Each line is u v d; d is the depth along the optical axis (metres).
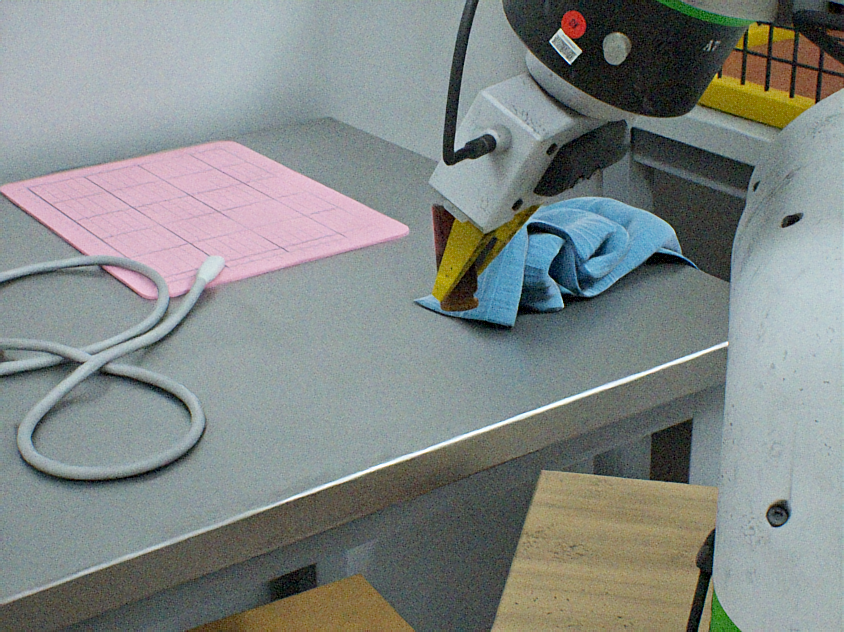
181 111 1.349
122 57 1.299
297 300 0.999
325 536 0.821
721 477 0.557
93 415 0.848
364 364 0.904
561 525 0.797
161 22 1.310
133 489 0.769
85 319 0.976
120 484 0.774
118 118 1.315
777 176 0.616
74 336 0.951
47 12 1.247
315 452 0.802
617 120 0.662
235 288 1.020
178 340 0.942
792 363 0.493
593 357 0.907
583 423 0.869
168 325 0.948
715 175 1.435
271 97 1.399
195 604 0.783
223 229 1.121
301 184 1.217
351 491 0.781
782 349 0.498
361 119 1.466
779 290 0.511
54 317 0.980
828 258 0.497
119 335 0.933
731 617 0.554
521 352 0.916
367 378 0.886
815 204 0.550
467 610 1.780
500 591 1.803
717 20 0.601
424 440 0.813
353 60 1.439
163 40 1.316
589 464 1.824
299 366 0.903
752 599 0.537
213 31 1.342
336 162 1.281
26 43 1.245
